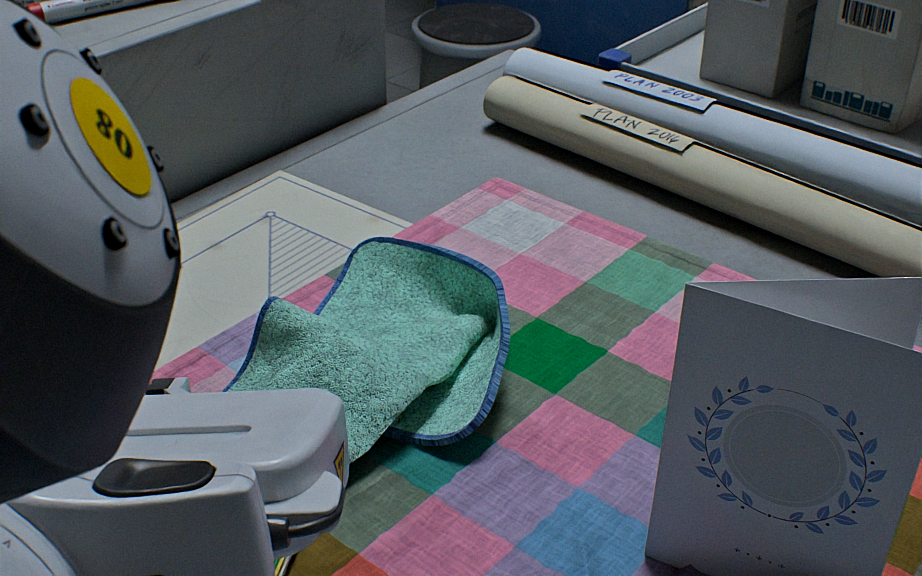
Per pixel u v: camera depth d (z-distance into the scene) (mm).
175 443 364
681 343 432
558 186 797
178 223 749
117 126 193
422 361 576
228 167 811
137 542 282
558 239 732
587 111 813
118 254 179
